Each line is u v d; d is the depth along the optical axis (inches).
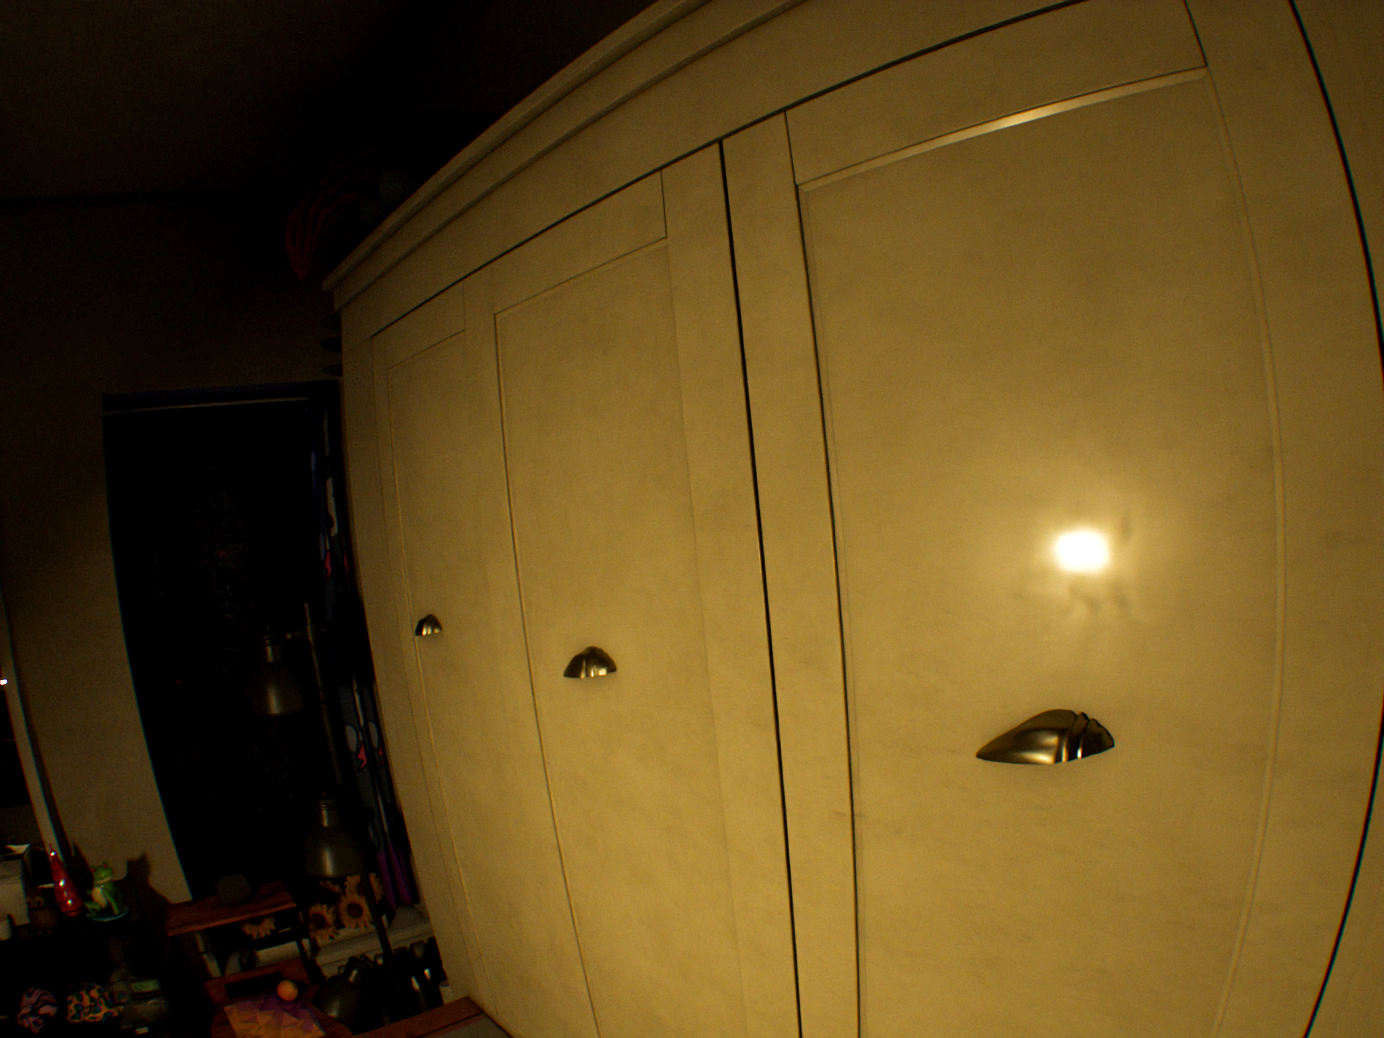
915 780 27.15
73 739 59.54
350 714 83.49
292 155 68.93
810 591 29.66
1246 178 16.76
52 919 45.79
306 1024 63.38
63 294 60.40
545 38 57.52
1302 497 16.82
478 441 47.24
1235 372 18.16
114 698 63.66
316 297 82.07
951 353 24.78
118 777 62.71
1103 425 21.30
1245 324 17.75
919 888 27.22
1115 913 21.39
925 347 25.46
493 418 45.63
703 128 31.27
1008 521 23.90
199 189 69.89
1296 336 16.48
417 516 56.00
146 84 46.25
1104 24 18.78
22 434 57.55
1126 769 21.28
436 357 51.49
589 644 41.03
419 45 54.49
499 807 51.82
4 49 31.96
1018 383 23.19
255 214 76.25
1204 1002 18.64
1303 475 16.75
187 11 39.26
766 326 29.97
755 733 32.44
